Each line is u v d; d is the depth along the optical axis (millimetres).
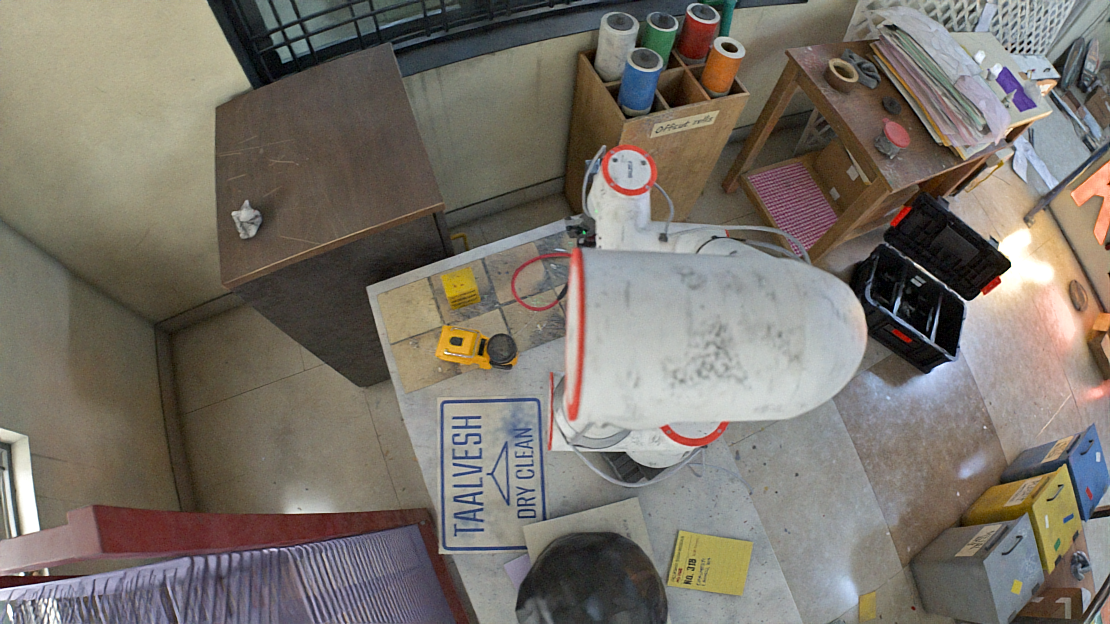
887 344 1836
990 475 1637
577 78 1462
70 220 1038
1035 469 1416
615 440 651
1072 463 1212
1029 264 2072
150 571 410
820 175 1964
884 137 1239
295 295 994
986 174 2293
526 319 1006
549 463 903
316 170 938
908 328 1683
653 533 859
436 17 1287
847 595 1476
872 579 1495
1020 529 1133
